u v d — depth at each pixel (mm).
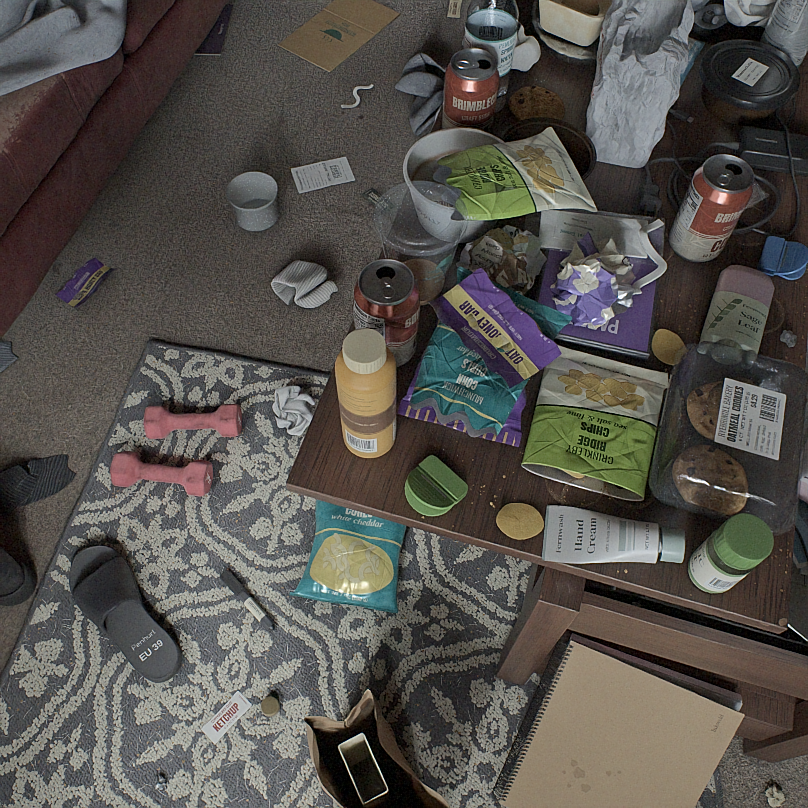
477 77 935
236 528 1434
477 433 800
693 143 1055
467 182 875
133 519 1442
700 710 1077
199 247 1764
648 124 988
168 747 1254
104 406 1565
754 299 892
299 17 2165
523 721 1165
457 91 952
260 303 1689
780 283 940
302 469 819
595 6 1110
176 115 1973
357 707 1020
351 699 1291
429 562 1404
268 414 1550
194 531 1431
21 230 1458
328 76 2046
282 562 1404
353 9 2177
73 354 1624
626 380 859
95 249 1760
